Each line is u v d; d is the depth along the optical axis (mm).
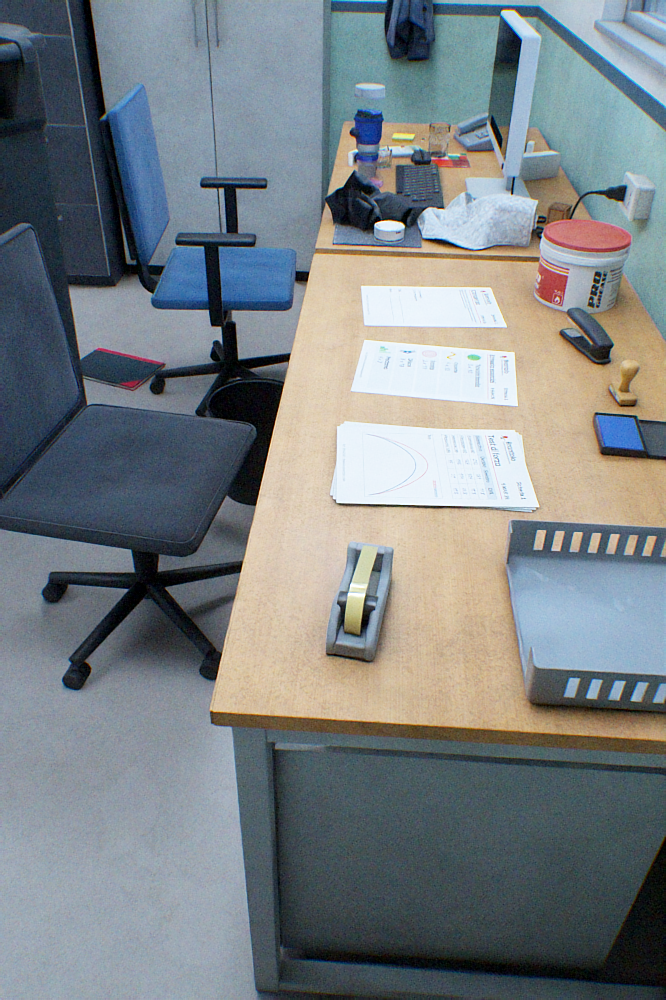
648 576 1063
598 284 1704
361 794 1079
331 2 3427
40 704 1793
